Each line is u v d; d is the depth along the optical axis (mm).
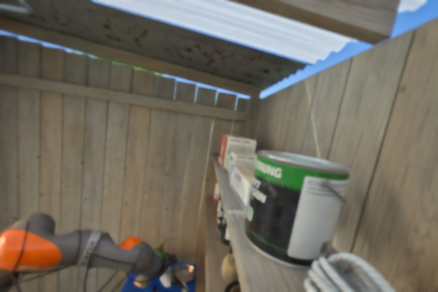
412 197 304
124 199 1403
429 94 301
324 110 564
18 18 1120
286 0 359
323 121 561
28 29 1143
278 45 672
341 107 494
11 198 1357
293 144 725
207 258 734
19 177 1336
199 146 1369
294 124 740
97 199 1392
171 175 1393
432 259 269
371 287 189
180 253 1498
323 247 281
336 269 232
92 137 1319
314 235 271
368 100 414
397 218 322
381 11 371
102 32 977
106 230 1434
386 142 360
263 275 258
